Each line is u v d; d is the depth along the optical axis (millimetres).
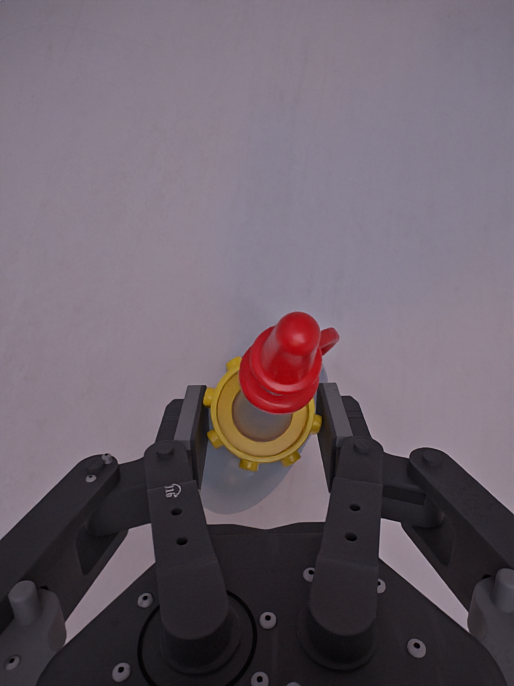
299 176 321
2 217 301
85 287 293
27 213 303
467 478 128
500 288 309
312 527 116
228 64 341
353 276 305
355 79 344
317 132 331
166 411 169
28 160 313
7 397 274
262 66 342
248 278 301
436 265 310
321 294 301
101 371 280
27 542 110
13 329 284
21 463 265
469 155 333
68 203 306
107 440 271
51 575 111
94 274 295
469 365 295
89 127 321
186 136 324
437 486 125
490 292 308
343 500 114
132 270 297
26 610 98
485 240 317
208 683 83
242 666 85
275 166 322
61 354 282
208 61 341
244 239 307
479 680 83
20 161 312
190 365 284
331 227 313
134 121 325
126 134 322
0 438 268
